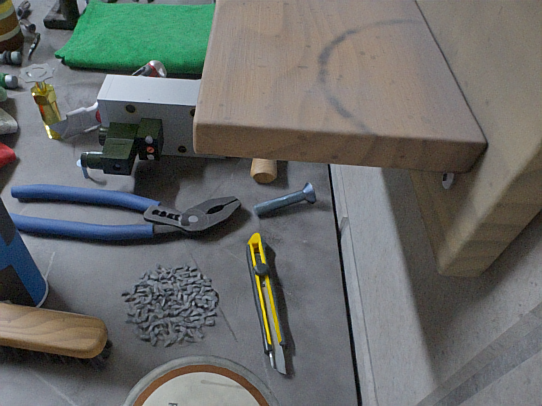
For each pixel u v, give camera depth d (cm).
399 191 28.9
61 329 31.5
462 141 15.3
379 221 32.4
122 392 32.6
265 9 21.6
